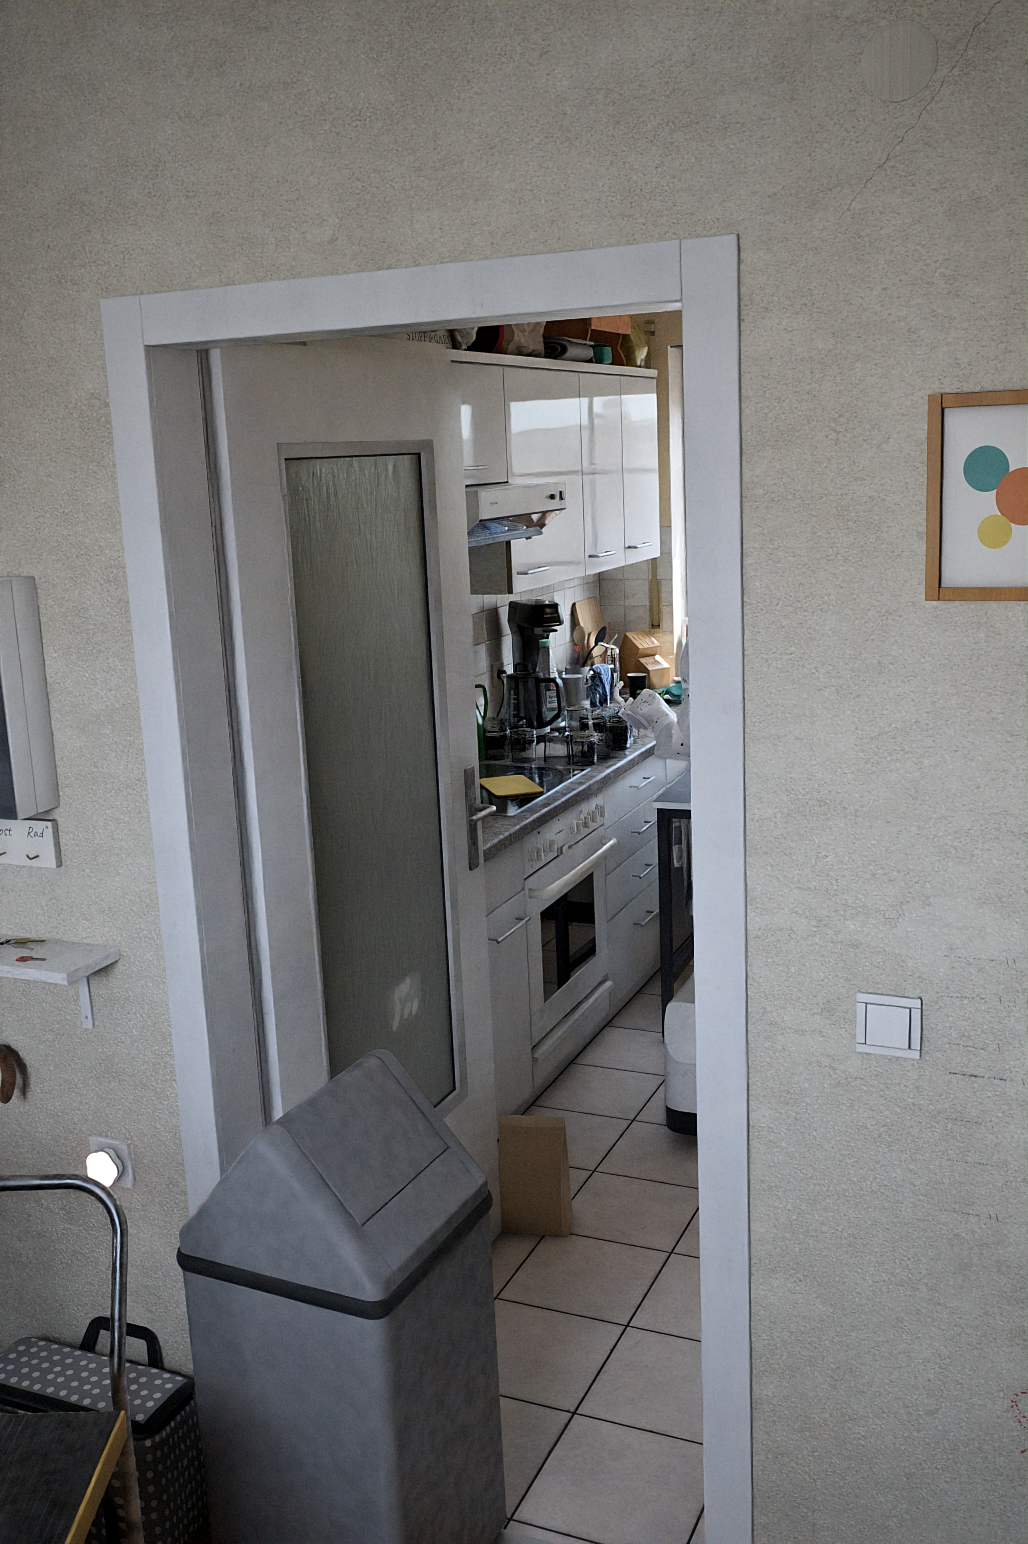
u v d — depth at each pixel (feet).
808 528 5.933
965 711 5.833
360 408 8.809
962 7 5.319
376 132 6.328
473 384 13.217
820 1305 6.637
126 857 7.733
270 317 6.691
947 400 5.552
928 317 5.584
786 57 5.596
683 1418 9.056
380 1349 6.876
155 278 6.926
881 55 5.452
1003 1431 6.406
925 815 5.983
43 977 7.569
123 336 7.032
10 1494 5.588
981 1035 6.079
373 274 6.441
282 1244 6.986
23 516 7.538
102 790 7.705
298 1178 6.887
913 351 5.631
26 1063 8.346
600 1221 11.402
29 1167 8.512
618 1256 10.898
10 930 8.181
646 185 5.909
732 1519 7.033
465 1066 10.530
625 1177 12.070
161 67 6.681
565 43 5.922
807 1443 6.813
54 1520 5.439
